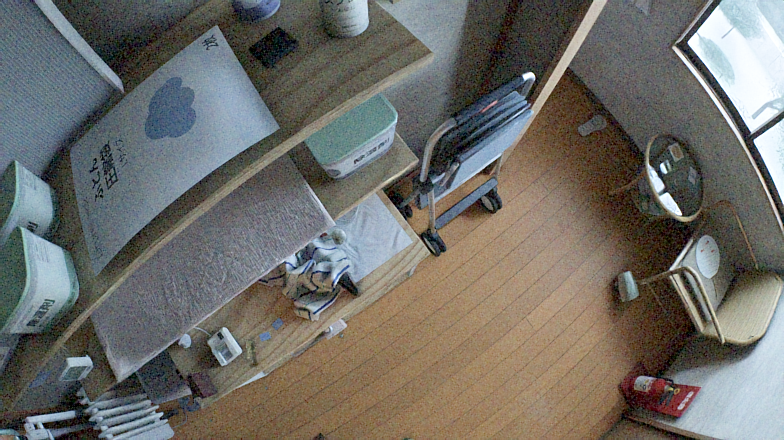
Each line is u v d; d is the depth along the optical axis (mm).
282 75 368
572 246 1834
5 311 198
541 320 1737
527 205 1893
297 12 395
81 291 305
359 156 601
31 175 278
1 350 237
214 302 593
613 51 1649
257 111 341
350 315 1691
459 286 1788
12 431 524
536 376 1662
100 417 1038
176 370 1160
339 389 1657
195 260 613
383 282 1103
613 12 1457
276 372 1674
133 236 309
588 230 1856
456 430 1597
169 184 313
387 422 1613
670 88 1428
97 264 300
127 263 315
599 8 764
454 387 1658
